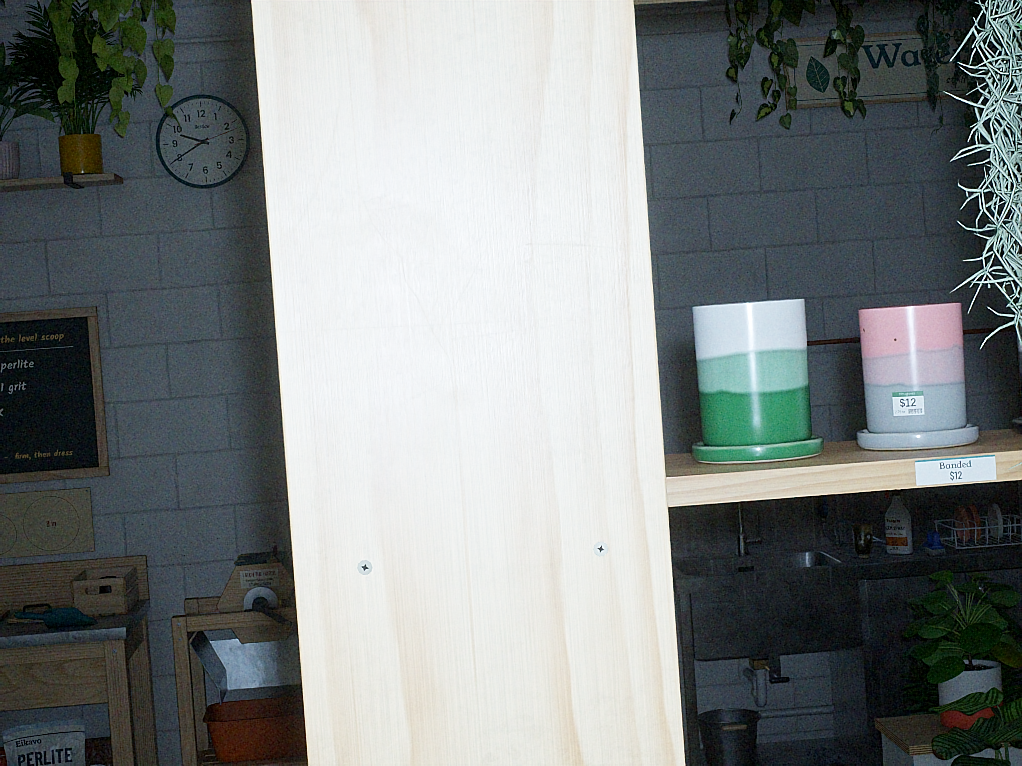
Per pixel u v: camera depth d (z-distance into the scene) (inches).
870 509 292.81
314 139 38.15
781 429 51.71
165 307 285.78
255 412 287.09
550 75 38.41
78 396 284.88
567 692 38.81
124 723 260.60
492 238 38.44
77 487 285.75
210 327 286.29
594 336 38.63
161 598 287.03
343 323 38.30
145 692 283.38
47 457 284.86
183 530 286.94
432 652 38.61
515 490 38.62
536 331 38.55
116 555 286.42
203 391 286.51
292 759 267.24
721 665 292.71
